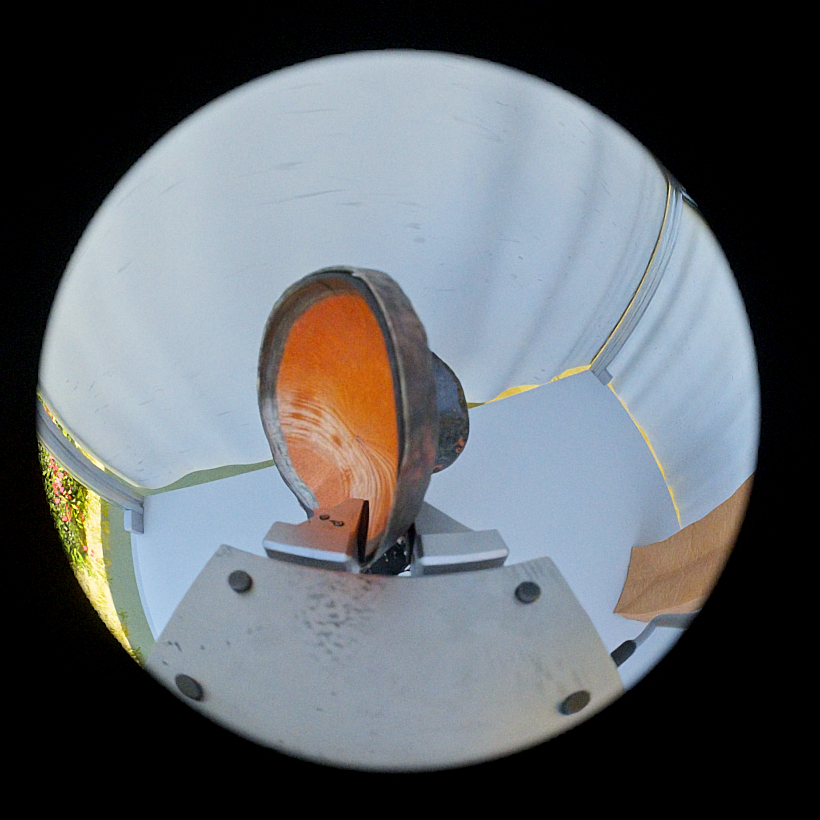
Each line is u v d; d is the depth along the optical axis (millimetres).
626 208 105
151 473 207
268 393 122
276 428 141
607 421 422
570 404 440
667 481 303
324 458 158
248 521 251
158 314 94
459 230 145
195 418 193
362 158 81
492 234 160
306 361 110
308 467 163
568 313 296
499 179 108
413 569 56
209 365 155
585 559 234
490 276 208
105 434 109
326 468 161
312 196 94
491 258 187
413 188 110
